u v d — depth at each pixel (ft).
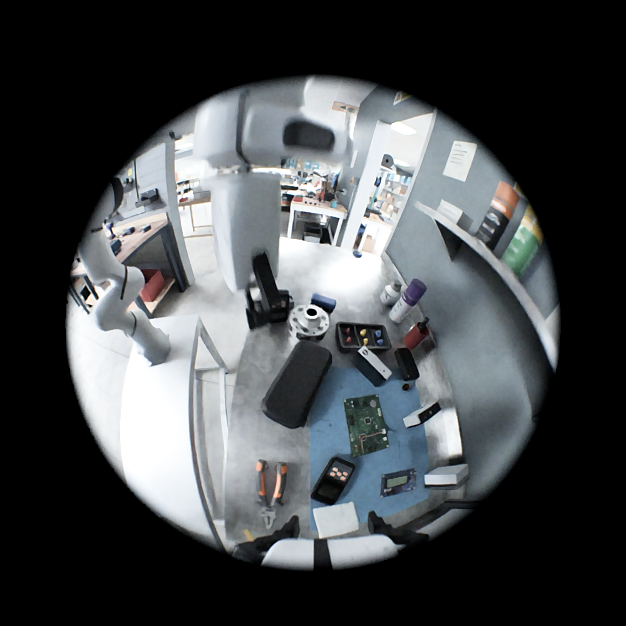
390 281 2.775
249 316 0.611
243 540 0.427
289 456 1.016
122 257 2.054
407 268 2.495
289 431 1.145
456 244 1.347
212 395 3.562
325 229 8.444
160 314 4.575
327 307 1.920
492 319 0.995
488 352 1.008
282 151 0.220
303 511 0.723
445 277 1.667
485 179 0.688
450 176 1.185
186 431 1.325
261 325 0.659
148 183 2.170
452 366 1.457
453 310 1.537
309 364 1.389
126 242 2.392
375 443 1.143
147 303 3.982
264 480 0.853
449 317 1.596
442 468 0.882
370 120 3.115
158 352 1.660
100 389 2.127
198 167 19.143
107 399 2.127
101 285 3.147
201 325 2.455
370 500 0.806
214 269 6.523
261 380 1.368
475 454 0.763
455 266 1.487
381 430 1.222
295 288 2.172
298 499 0.791
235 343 4.623
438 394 1.521
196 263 6.630
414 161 12.161
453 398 1.302
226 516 0.558
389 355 1.771
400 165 18.213
